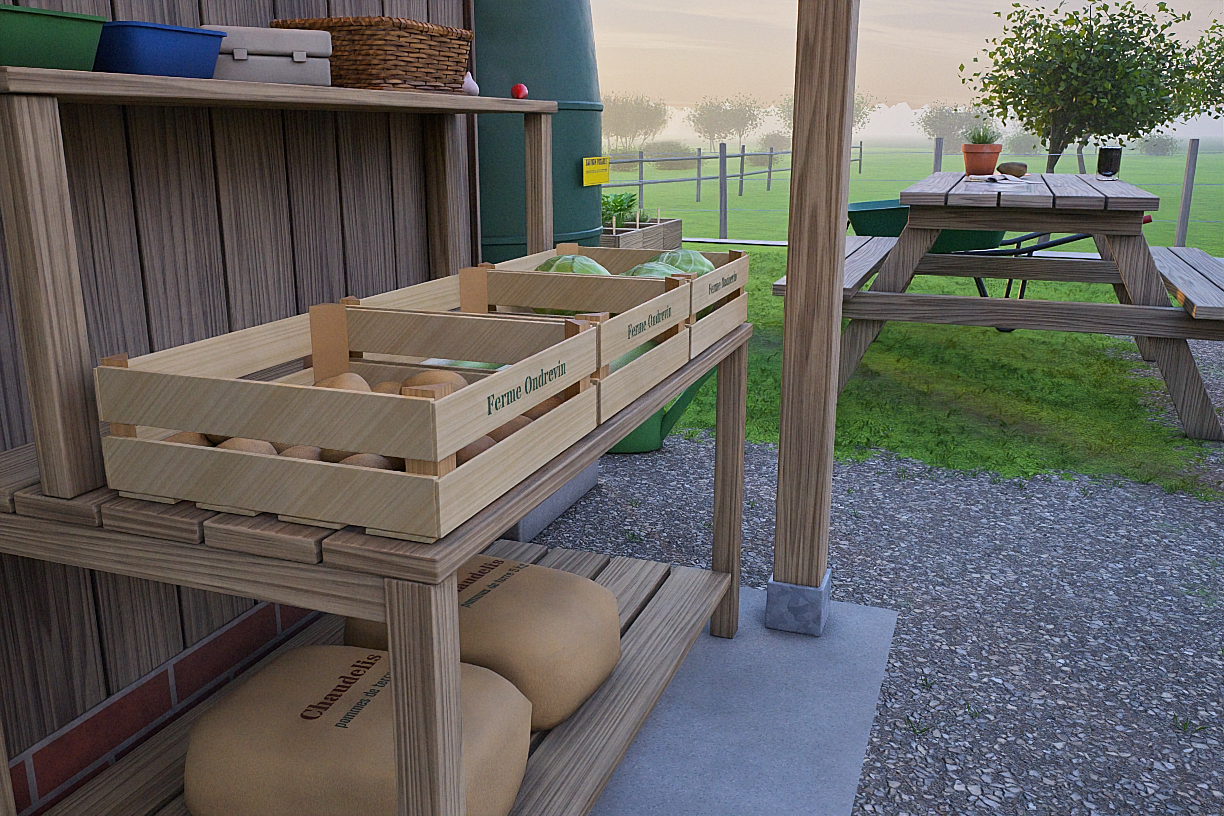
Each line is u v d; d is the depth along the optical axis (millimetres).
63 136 1203
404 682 872
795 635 1975
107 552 964
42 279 909
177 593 1455
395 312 1214
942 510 2637
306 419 867
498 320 1169
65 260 930
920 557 2347
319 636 1681
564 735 1408
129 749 1385
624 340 1228
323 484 877
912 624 2029
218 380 889
